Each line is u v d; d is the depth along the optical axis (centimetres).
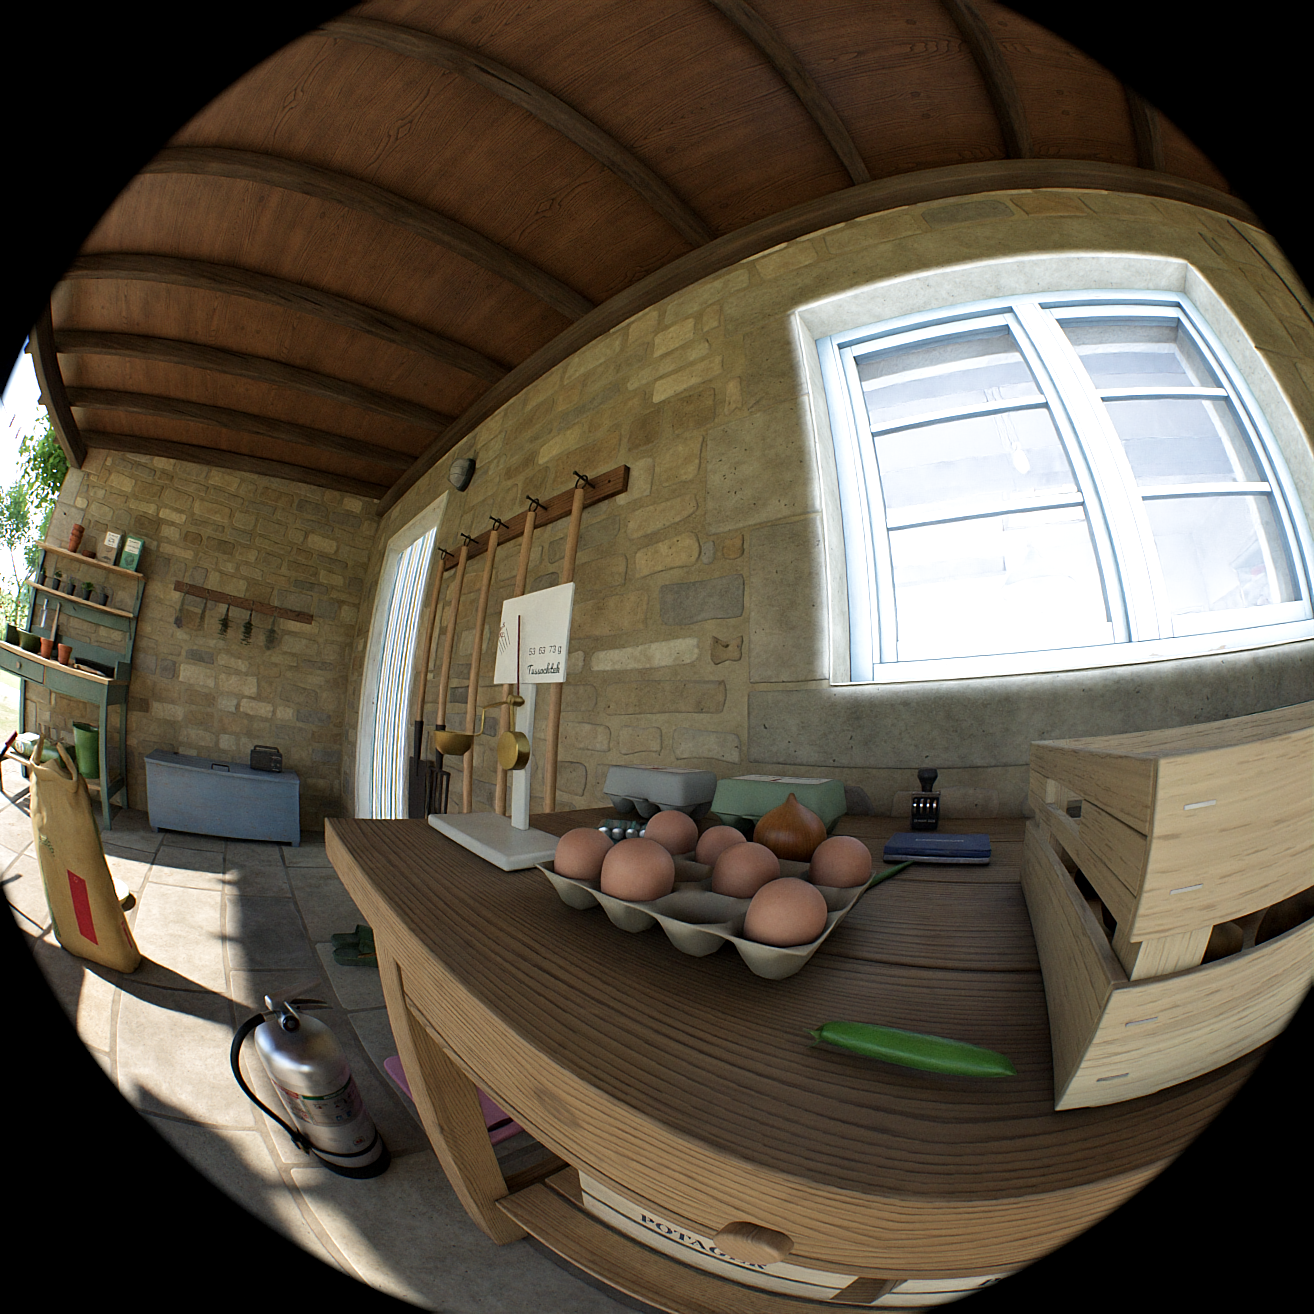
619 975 18.2
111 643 111.8
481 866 32.3
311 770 236.5
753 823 55.0
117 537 107.5
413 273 111.8
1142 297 41.3
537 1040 11.9
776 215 94.9
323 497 254.7
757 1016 14.7
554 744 100.0
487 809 127.6
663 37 31.2
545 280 128.4
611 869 23.3
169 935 52.5
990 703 56.4
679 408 108.9
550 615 44.4
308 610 246.6
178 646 160.1
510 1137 48.3
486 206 90.2
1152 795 6.3
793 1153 6.3
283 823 184.2
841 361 95.1
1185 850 5.0
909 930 22.0
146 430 110.8
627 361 130.3
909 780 62.2
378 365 160.4
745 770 79.7
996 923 20.1
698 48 35.7
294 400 162.1
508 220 99.0
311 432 192.8
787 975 17.4
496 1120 51.9
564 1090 10.1
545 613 45.0
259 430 162.7
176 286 46.4
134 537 120.2
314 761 240.0
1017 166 44.6
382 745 217.3
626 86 50.1
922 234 71.4
